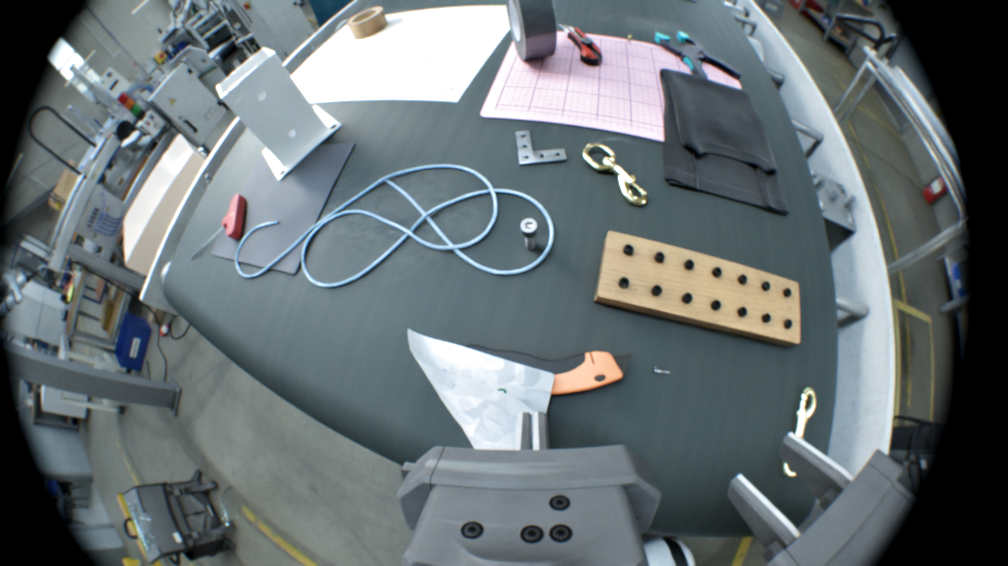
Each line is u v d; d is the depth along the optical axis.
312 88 0.567
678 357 0.260
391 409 0.291
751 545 0.626
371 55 0.569
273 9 1.523
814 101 0.363
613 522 0.080
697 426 0.232
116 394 0.864
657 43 0.442
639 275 0.275
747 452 0.208
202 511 0.914
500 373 0.261
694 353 0.258
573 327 0.291
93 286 2.369
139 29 4.363
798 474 0.103
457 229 0.352
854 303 0.248
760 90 0.367
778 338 0.222
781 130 0.330
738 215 0.298
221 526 0.938
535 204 0.343
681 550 0.343
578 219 0.331
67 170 2.816
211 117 1.474
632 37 0.457
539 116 0.395
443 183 0.381
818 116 0.360
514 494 0.102
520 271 0.317
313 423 1.135
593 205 0.335
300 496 1.015
